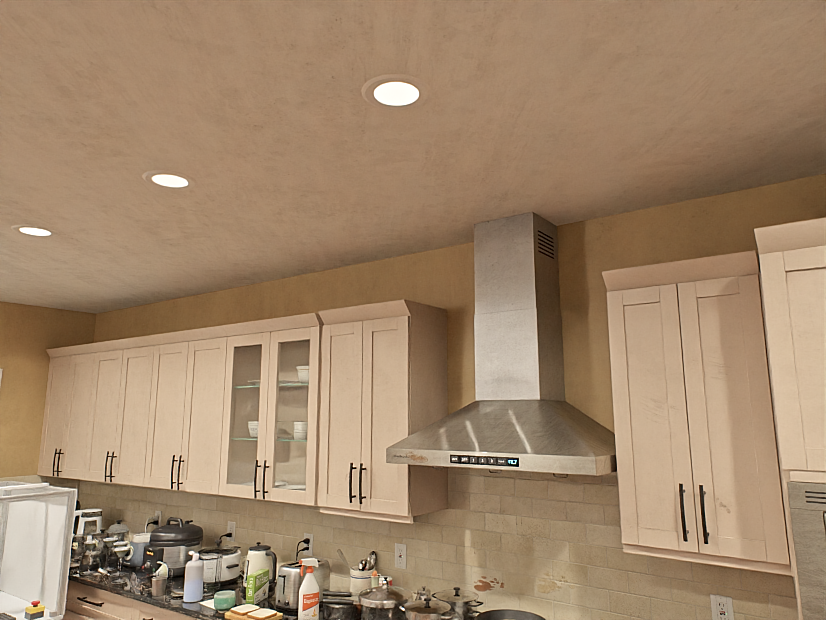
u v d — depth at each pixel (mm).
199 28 1407
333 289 3653
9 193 2453
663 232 2558
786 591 2146
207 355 3763
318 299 3716
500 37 1436
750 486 1976
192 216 2720
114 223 2823
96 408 4448
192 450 3718
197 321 4419
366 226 2858
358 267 3557
